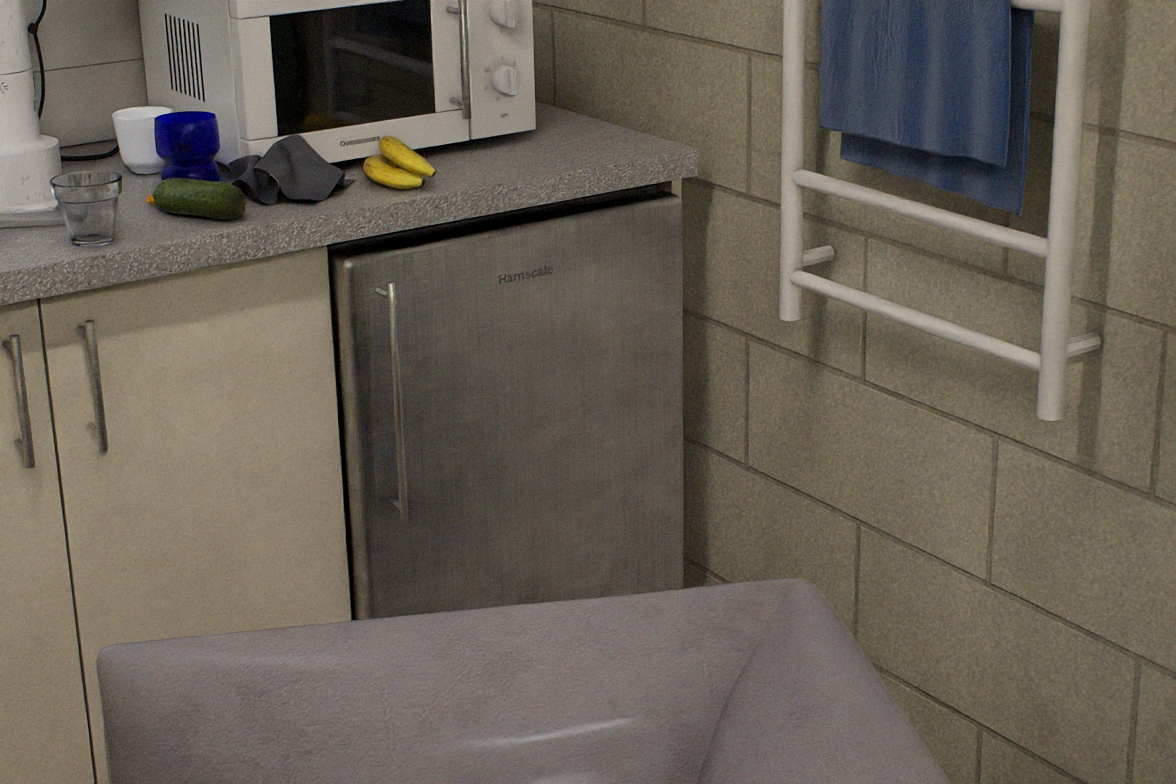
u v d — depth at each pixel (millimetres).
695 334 3038
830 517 2850
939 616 2693
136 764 1817
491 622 1857
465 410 2745
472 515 2801
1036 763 2591
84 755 2602
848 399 2761
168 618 2616
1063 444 2430
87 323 2395
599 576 2964
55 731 2568
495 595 2863
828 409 2803
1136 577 2374
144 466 2536
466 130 2850
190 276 2500
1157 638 2366
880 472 2735
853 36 2465
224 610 2661
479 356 2733
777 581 1921
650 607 1881
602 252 2803
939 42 2334
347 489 2716
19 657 2511
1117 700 2443
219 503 2613
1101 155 2284
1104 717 2468
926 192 2542
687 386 3085
